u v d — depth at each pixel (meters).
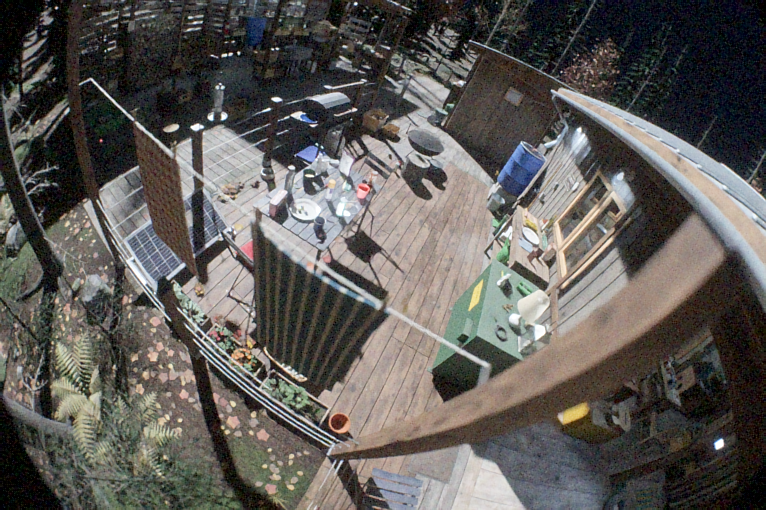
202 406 1.481
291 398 1.668
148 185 0.918
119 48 2.555
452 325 2.622
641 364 0.253
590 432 2.216
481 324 1.973
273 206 1.963
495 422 0.446
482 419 0.454
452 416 0.557
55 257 1.197
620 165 2.188
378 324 0.722
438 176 5.080
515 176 4.735
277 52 5.128
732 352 0.449
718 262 0.154
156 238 1.868
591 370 0.291
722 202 0.538
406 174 4.464
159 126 2.898
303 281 0.747
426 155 5.004
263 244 0.734
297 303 0.831
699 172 0.702
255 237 0.730
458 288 3.339
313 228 2.109
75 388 0.820
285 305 0.874
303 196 2.308
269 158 3.443
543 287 2.687
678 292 0.201
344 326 0.794
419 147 4.782
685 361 3.163
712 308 0.173
